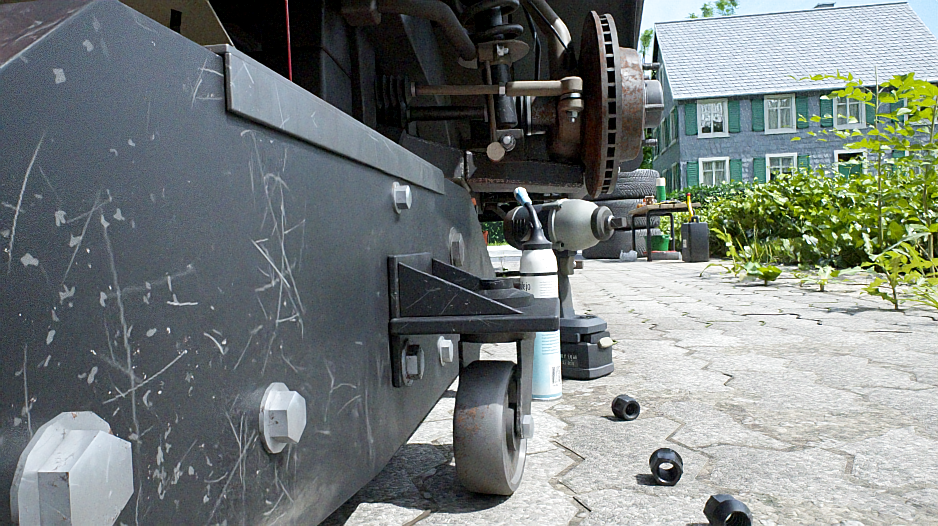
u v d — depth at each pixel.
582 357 0.916
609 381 0.903
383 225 0.473
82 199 0.176
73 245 0.172
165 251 0.212
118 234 0.190
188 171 0.227
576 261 4.556
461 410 0.478
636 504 0.479
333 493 0.353
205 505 0.230
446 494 0.518
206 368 0.234
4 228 0.151
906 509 0.453
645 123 1.283
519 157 1.201
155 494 0.202
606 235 0.916
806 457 0.566
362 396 0.410
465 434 0.473
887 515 0.446
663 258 5.591
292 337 0.308
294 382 0.308
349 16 0.925
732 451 0.591
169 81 0.218
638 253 6.447
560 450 0.619
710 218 6.953
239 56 0.261
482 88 1.156
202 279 0.233
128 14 0.198
